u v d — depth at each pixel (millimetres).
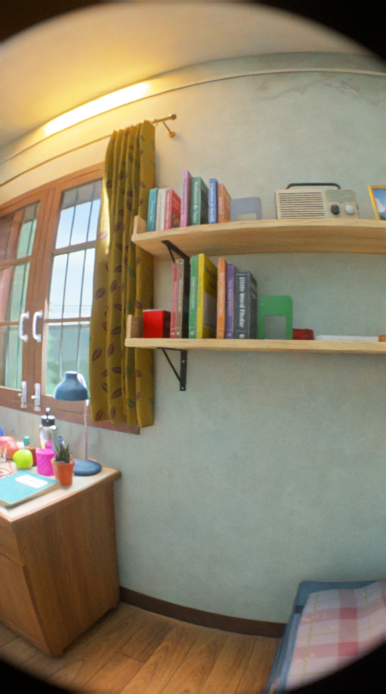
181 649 853
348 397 880
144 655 804
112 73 1182
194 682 654
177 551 1073
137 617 1058
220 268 858
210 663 763
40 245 1397
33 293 1393
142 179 1022
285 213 840
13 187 1567
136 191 1055
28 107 1353
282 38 852
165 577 1088
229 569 990
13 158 1617
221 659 783
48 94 1275
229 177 1052
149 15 773
